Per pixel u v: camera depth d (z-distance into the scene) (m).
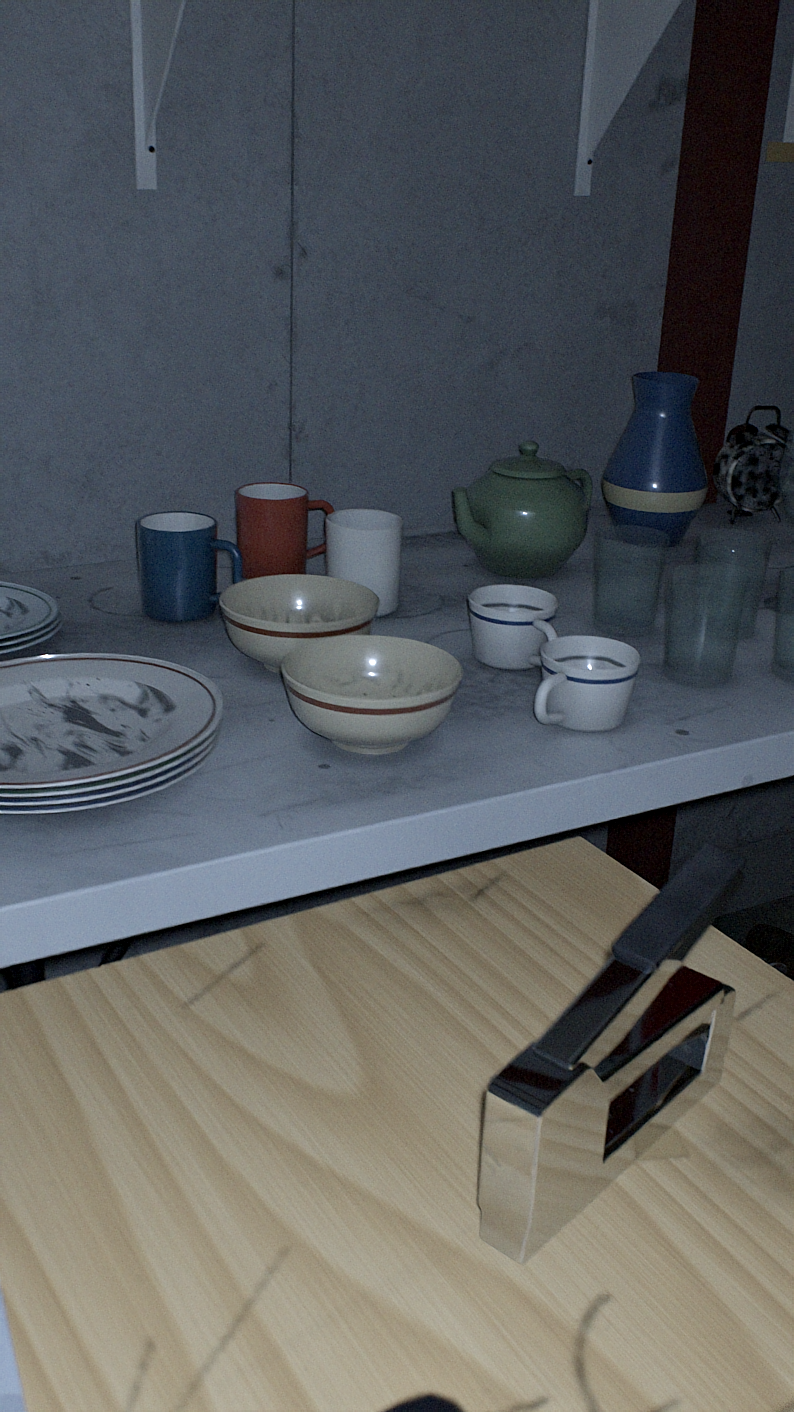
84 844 0.974
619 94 1.631
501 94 1.628
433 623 1.433
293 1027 0.733
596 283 1.785
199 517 1.428
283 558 1.519
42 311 1.461
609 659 1.229
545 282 1.748
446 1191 0.625
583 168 1.709
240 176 1.513
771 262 1.913
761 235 1.888
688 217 1.781
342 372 1.655
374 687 1.203
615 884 0.886
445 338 1.706
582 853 0.922
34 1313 0.553
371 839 1.020
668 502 1.680
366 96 1.549
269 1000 0.755
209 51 1.450
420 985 0.774
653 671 1.330
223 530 1.653
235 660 1.314
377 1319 0.557
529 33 1.618
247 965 0.785
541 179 1.693
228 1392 0.522
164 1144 0.646
